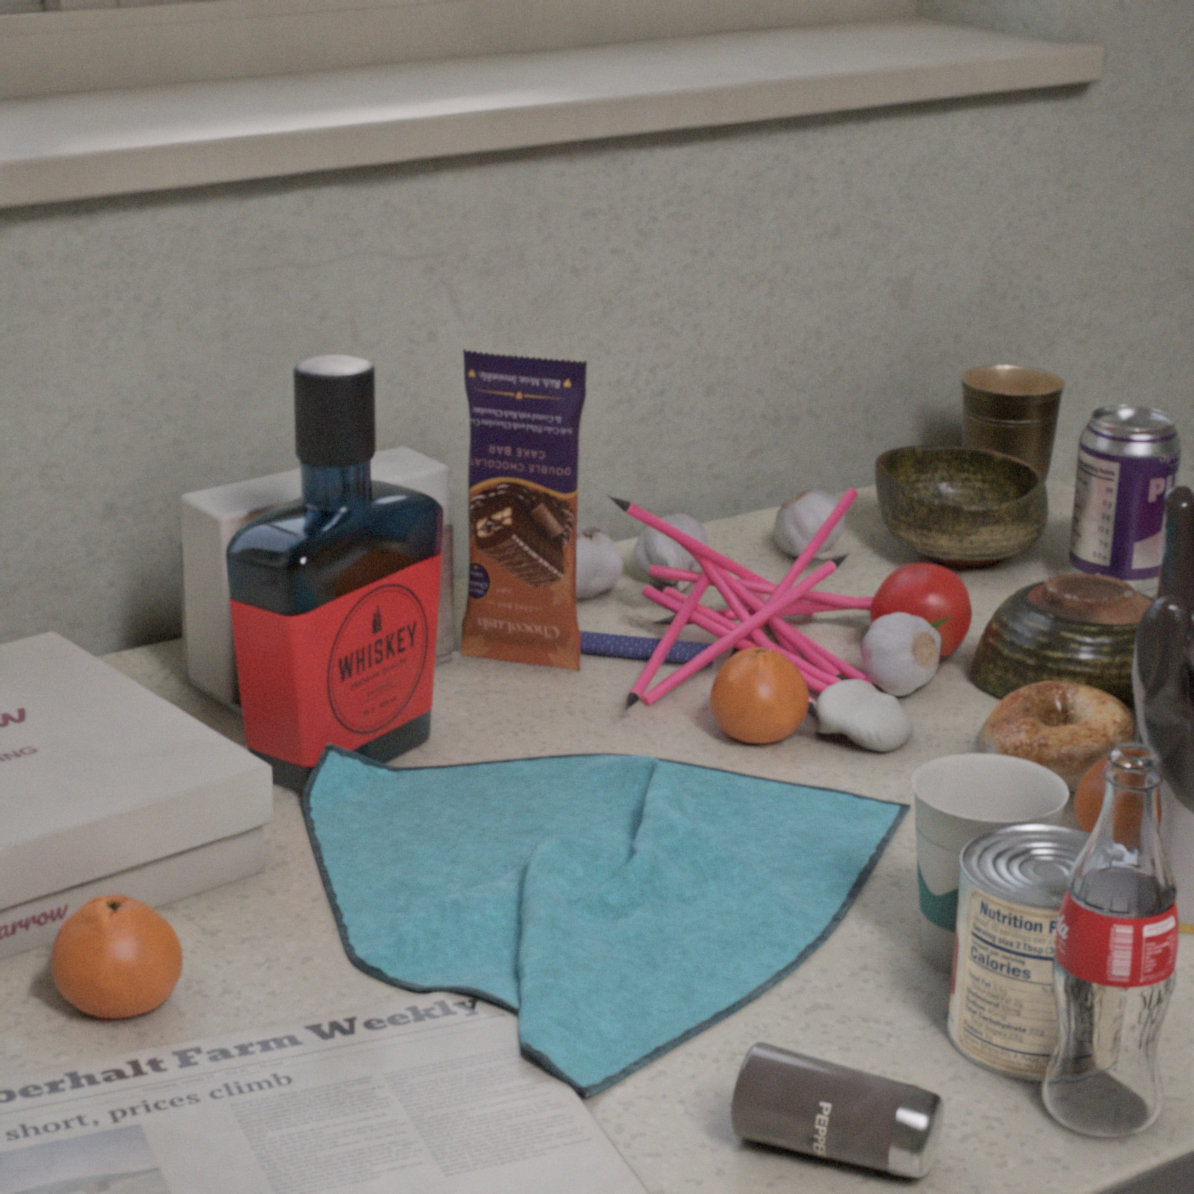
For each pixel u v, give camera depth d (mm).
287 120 1567
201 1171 1052
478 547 1543
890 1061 1154
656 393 1795
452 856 1327
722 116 1723
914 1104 1054
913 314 1914
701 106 1710
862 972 1229
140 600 1607
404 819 1366
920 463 1803
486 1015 1172
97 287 1521
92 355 1534
